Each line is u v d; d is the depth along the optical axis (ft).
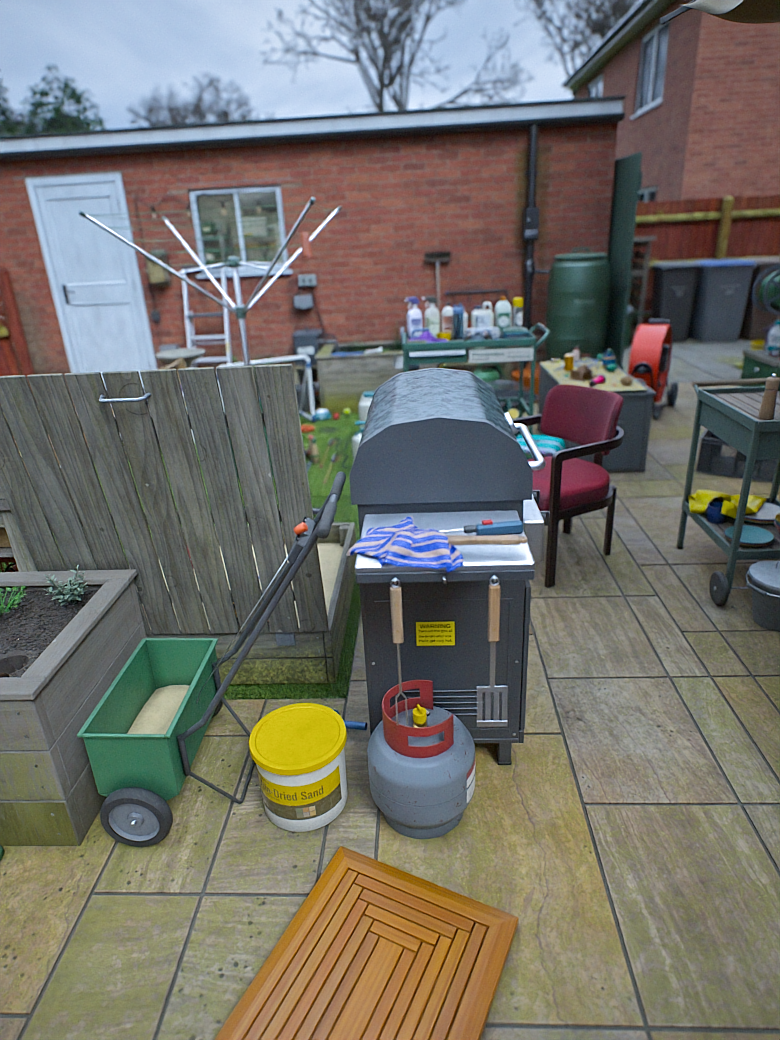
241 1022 4.625
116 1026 4.756
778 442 8.624
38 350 23.127
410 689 6.526
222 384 6.204
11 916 5.582
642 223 30.343
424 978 4.837
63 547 7.349
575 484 10.039
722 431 9.498
